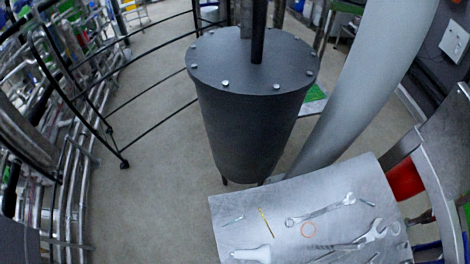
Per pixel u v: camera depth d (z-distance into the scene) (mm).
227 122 456
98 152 1382
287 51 446
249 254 255
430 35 1060
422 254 314
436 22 890
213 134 566
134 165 1323
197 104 1726
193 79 394
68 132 999
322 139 569
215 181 1261
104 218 1021
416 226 847
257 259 249
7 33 361
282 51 445
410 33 199
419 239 759
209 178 1275
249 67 397
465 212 478
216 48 455
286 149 1415
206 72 388
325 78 1988
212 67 399
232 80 369
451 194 168
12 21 452
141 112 1678
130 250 902
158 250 931
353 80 371
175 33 2812
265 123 439
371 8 245
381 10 221
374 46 278
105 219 1017
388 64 274
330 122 505
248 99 354
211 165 1339
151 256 898
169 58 2278
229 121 450
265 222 306
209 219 1090
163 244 962
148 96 1819
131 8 4313
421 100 1476
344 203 315
